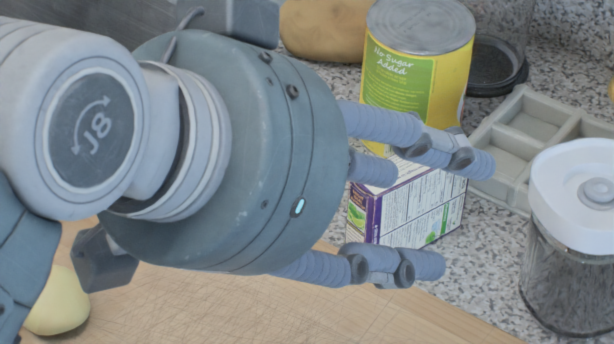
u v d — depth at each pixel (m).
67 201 0.553
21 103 0.531
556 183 0.961
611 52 1.212
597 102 1.188
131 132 0.569
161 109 0.592
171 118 0.596
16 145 0.532
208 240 0.625
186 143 0.610
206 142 0.612
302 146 0.633
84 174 0.553
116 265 0.699
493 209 1.092
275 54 0.663
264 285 0.999
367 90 1.105
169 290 0.992
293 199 0.634
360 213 1.008
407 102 1.085
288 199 0.631
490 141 1.134
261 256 0.649
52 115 0.538
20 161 0.534
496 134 1.127
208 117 0.615
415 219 1.031
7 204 0.539
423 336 0.972
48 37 0.548
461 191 1.049
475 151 0.778
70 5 1.339
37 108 0.533
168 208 0.617
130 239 0.649
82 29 1.345
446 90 1.084
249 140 0.619
